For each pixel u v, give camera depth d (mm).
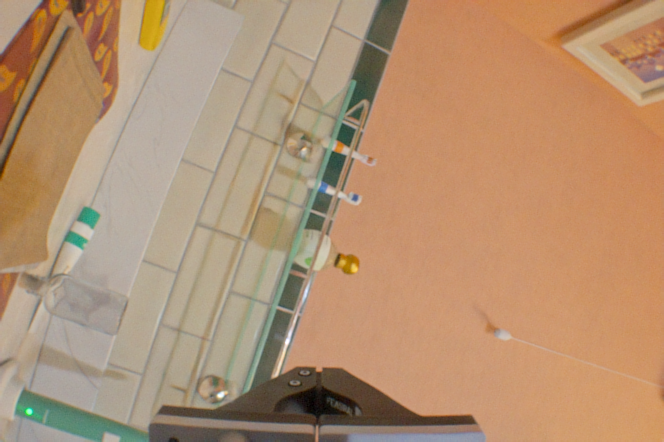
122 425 432
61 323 574
